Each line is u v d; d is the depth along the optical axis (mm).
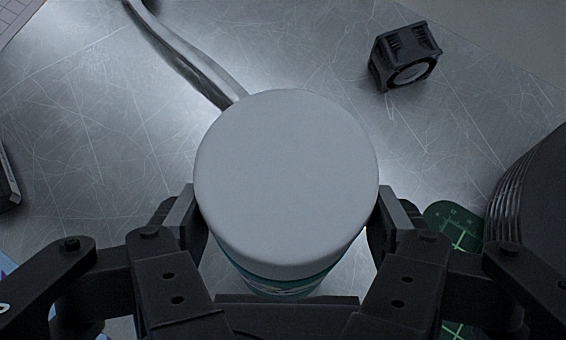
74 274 112
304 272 159
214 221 145
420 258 114
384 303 88
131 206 339
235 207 146
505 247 116
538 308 98
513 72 373
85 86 371
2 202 320
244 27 389
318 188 148
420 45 336
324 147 153
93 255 119
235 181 149
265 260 142
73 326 120
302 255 141
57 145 355
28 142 356
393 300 89
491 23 1450
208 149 153
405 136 355
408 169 347
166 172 347
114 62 378
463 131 357
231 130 155
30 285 103
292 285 191
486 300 116
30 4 397
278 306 97
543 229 262
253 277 186
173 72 375
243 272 189
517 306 115
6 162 339
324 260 144
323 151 153
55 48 383
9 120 362
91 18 392
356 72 374
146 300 89
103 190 343
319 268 163
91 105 366
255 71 375
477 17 1457
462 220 331
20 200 337
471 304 118
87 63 378
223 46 383
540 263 112
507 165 347
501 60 377
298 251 142
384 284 94
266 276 172
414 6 1472
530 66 1399
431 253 116
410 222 135
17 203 331
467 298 118
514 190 285
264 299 101
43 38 386
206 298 90
